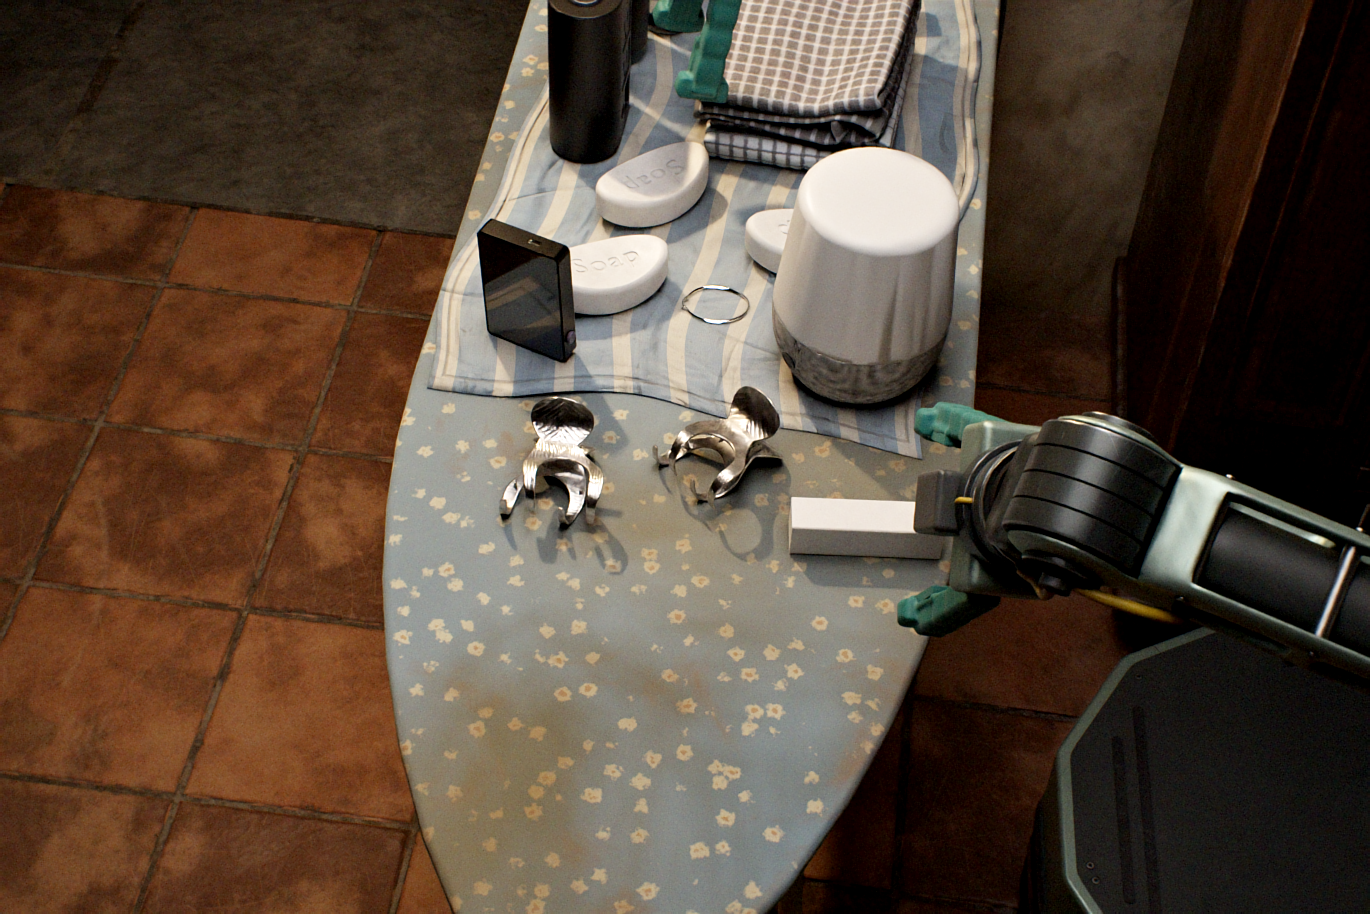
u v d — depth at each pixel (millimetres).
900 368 1387
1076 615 2438
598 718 1251
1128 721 2018
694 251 1532
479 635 1289
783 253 1390
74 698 2309
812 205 1340
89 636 2365
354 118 2994
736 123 1578
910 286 1340
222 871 2171
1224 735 2011
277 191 2882
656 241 1490
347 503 2511
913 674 1286
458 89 3048
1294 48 1783
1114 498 966
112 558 2442
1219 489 970
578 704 1257
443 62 3089
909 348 1377
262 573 2437
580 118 1560
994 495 1045
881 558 1343
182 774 2251
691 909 1167
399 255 2808
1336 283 1945
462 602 1306
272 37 3111
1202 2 2320
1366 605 963
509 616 1300
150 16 3131
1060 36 2472
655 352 1459
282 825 2209
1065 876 1903
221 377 2644
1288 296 1963
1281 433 2096
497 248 1400
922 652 1297
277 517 2497
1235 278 1961
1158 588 970
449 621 1296
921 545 1333
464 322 1472
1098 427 975
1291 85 1802
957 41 1712
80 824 2203
